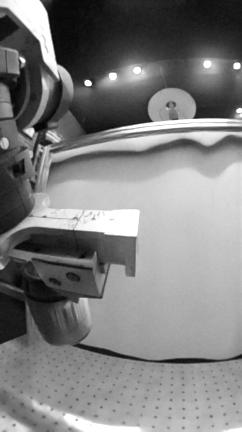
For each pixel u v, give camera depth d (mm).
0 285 707
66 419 127
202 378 227
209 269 375
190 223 406
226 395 149
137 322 390
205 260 382
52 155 590
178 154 457
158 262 408
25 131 1395
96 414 149
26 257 85
